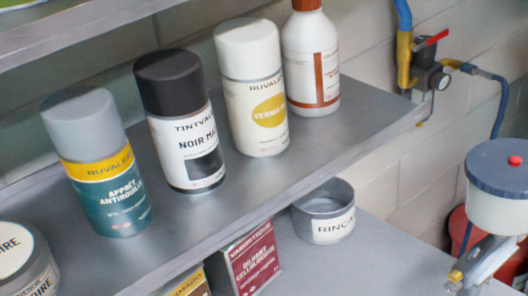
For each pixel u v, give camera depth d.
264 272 1.096
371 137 0.835
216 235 0.705
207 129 0.717
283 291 1.112
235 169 0.815
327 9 1.092
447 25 1.393
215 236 0.704
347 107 0.919
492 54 1.614
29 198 0.781
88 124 0.602
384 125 0.881
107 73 0.846
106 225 0.697
